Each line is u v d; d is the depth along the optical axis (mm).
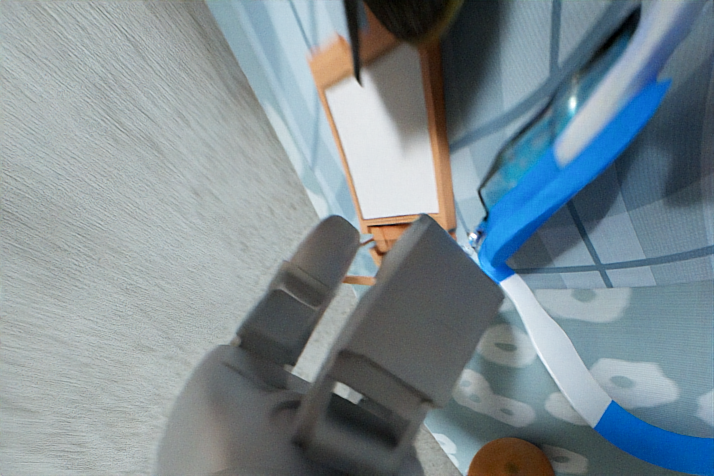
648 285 98
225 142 175
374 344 51
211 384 53
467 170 105
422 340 57
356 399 126
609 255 99
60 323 151
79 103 149
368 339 50
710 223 74
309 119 133
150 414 179
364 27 99
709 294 86
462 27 83
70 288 151
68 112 148
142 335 168
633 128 53
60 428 158
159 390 179
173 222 167
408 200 123
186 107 166
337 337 61
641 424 142
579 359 141
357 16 77
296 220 210
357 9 76
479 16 80
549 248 112
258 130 184
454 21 83
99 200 153
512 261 128
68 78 148
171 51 163
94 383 161
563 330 140
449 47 86
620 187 81
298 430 54
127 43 156
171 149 164
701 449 121
